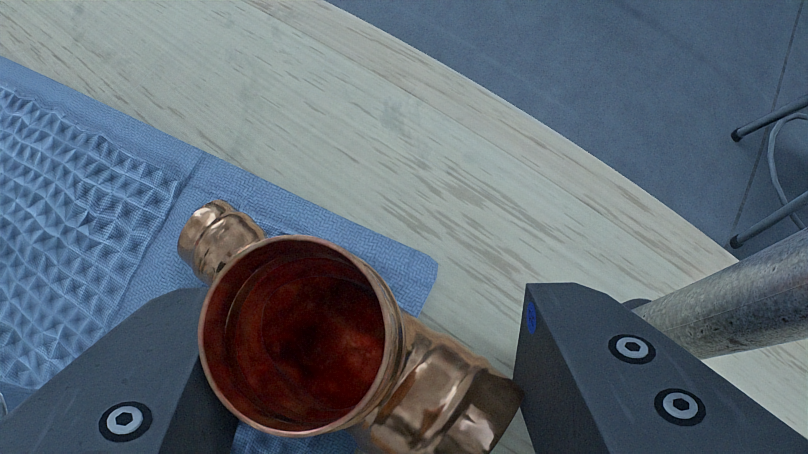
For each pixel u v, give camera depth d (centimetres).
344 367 11.9
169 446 6.0
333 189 13.9
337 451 11.6
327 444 11.6
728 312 7.0
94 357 7.2
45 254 13.0
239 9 15.9
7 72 15.1
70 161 13.9
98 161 13.9
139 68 15.3
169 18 15.9
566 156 14.3
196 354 7.5
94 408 6.1
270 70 15.1
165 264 12.9
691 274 13.2
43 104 14.6
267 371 9.4
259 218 13.3
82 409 6.1
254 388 8.6
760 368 12.3
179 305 8.8
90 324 12.4
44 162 13.9
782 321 5.8
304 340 12.1
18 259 12.9
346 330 12.2
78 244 13.1
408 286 12.8
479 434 8.8
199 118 14.6
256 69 15.1
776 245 6.2
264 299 9.6
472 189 13.9
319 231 13.2
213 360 7.6
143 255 13.0
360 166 14.1
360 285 10.6
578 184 14.0
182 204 13.5
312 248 8.2
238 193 13.6
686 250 13.4
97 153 14.0
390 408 9.0
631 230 13.6
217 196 13.5
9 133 14.3
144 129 14.2
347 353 12.1
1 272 12.8
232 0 16.1
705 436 5.9
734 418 6.1
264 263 8.5
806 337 5.7
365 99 14.8
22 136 14.2
